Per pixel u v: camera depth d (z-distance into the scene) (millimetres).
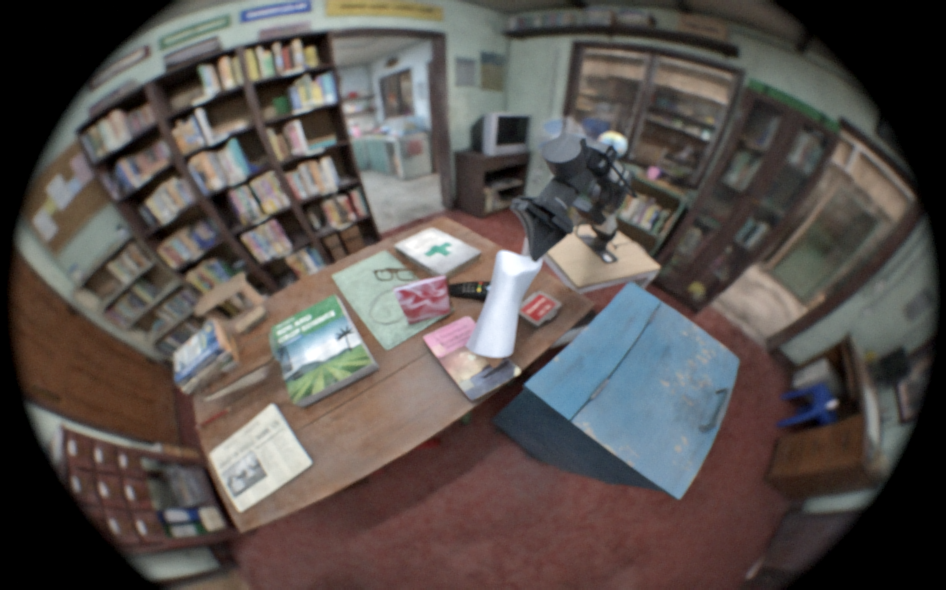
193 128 415
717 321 1418
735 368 329
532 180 2246
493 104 1673
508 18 851
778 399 851
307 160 1176
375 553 513
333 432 384
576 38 797
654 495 670
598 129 2722
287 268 1635
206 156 577
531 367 1036
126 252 490
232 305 1264
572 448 409
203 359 376
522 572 461
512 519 683
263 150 916
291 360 453
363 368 455
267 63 409
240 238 1114
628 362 365
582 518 653
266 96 656
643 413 298
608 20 480
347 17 451
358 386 461
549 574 437
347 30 543
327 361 459
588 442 323
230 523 404
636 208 1428
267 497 248
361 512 670
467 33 908
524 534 621
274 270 1555
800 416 553
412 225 2223
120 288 504
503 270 394
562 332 564
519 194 2455
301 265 1482
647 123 2383
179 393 889
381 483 792
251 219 1010
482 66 1258
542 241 386
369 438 384
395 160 3092
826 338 618
